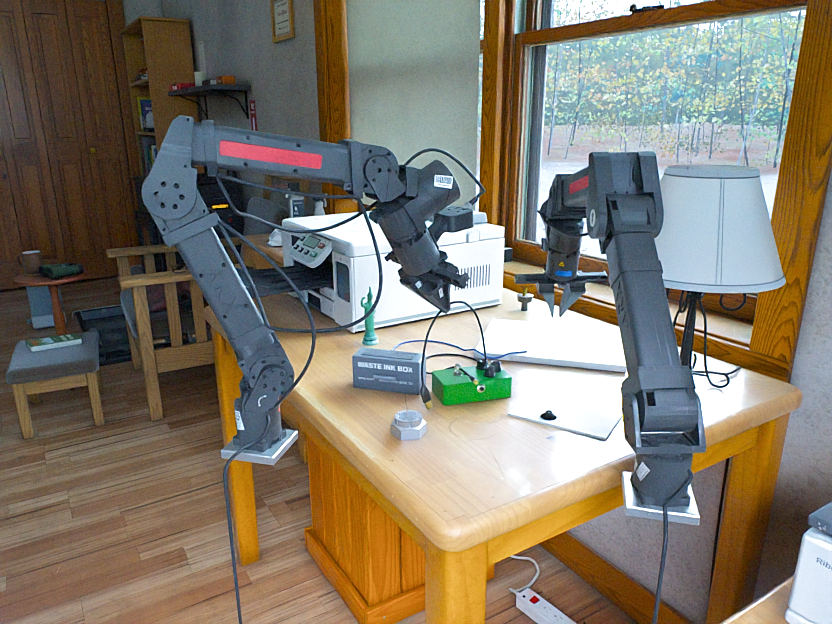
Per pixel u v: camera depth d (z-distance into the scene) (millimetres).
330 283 1416
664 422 718
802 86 1034
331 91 2552
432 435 925
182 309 2618
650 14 1414
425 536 780
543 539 850
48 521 1968
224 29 3541
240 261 773
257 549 1771
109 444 2433
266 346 826
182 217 749
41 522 1963
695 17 1326
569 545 1724
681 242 958
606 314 1472
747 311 1335
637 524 1522
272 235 2365
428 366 1182
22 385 2417
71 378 2490
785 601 754
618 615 1579
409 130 2240
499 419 972
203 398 2827
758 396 1044
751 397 1041
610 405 1016
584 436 918
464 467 839
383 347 1281
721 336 1249
